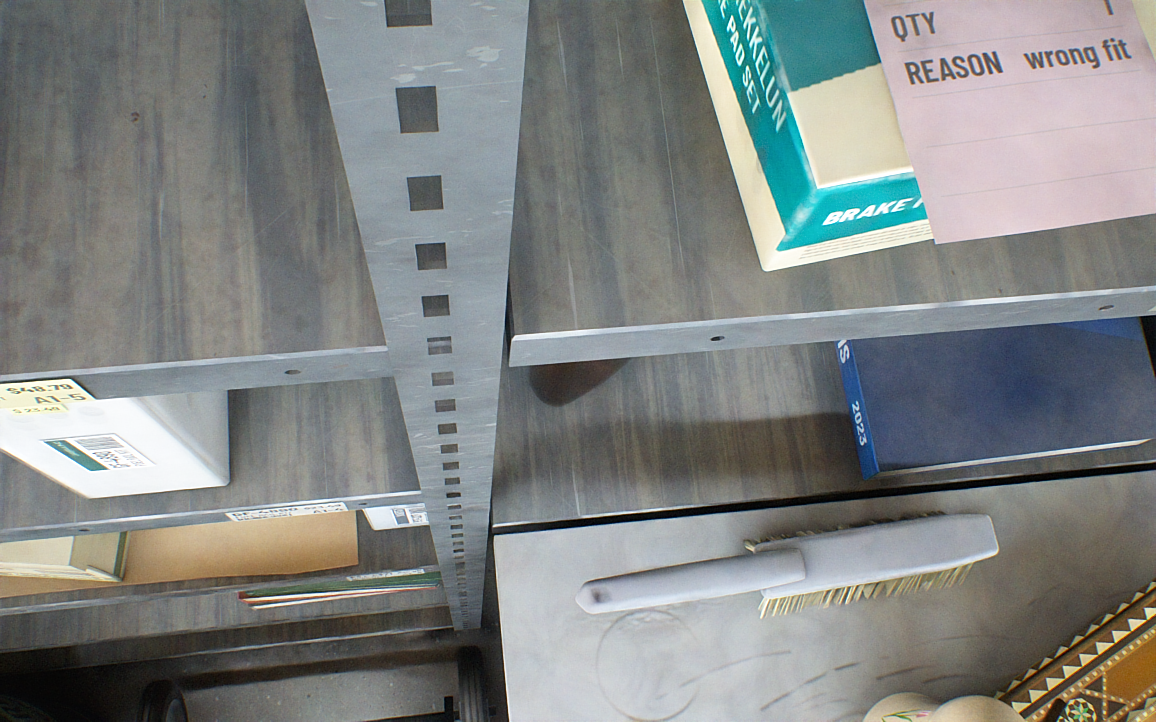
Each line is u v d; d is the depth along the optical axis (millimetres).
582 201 400
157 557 916
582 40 420
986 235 335
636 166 406
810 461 802
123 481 575
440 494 619
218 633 1548
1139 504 815
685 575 696
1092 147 347
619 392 804
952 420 789
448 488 605
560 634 750
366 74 211
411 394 422
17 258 375
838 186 340
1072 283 408
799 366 823
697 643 757
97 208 383
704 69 418
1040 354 810
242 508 613
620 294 391
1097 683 706
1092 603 790
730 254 399
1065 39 358
